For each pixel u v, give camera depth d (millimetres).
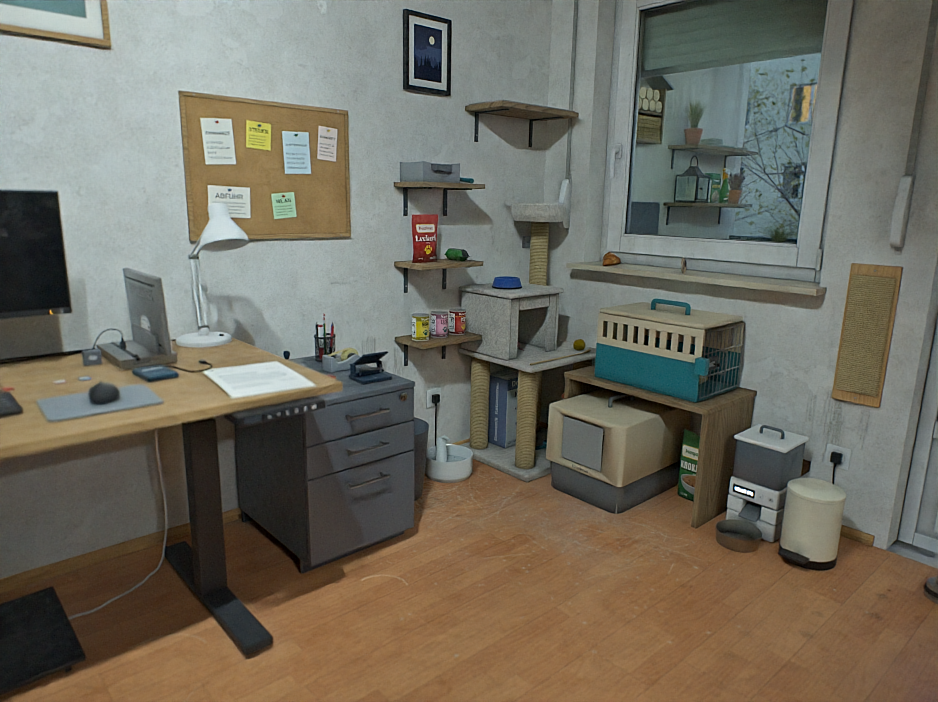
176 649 1800
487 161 3072
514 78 3092
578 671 1745
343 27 2475
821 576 2215
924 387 2341
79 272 2038
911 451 2389
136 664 1740
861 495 2430
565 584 2141
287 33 2337
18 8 1816
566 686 1691
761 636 1901
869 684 1718
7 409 1421
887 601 2082
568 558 2297
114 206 2070
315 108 2441
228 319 2380
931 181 2142
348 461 2142
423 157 2825
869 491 2407
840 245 2368
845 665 1788
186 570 2107
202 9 2138
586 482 2697
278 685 1675
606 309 2744
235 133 2267
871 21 2205
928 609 2045
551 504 2703
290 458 2118
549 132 3286
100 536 2219
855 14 2340
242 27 2231
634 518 2597
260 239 2406
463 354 3190
